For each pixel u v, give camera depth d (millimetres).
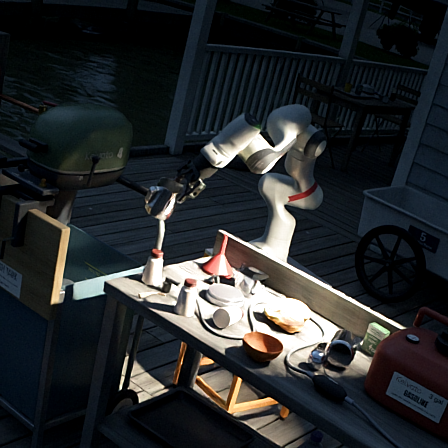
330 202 6665
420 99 5188
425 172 5368
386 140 9691
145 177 6130
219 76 6799
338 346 2309
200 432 2882
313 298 2638
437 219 5280
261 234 5578
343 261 5491
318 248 5599
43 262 2559
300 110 2580
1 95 3274
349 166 7973
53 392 2906
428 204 5296
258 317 2523
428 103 5159
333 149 8488
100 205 5393
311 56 7546
